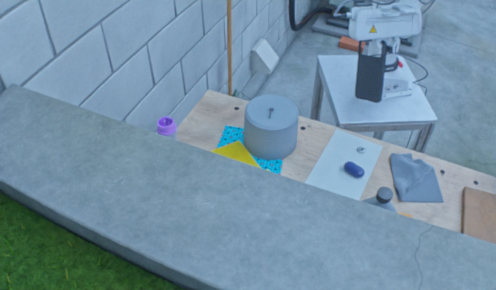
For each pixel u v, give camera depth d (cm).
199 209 70.8
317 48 328.4
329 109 277.3
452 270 61.1
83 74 122.9
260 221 69.0
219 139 137.3
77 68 119.4
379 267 62.4
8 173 76.2
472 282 59.3
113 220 69.1
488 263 61.4
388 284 60.2
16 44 94.5
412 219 68.4
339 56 177.1
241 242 66.3
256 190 73.5
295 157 131.6
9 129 85.1
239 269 62.9
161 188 73.9
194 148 80.6
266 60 255.6
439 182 123.4
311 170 127.8
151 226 68.4
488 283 58.8
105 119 86.7
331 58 176.0
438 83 298.8
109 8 123.9
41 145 81.5
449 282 59.7
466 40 345.4
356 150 133.3
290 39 325.6
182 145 81.2
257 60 255.0
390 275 61.3
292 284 61.0
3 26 88.7
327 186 123.3
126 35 136.9
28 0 93.6
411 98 157.8
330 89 161.2
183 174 76.2
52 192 73.1
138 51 147.2
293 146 131.3
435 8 386.8
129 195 72.8
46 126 85.5
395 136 259.4
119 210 70.5
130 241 66.3
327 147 134.3
